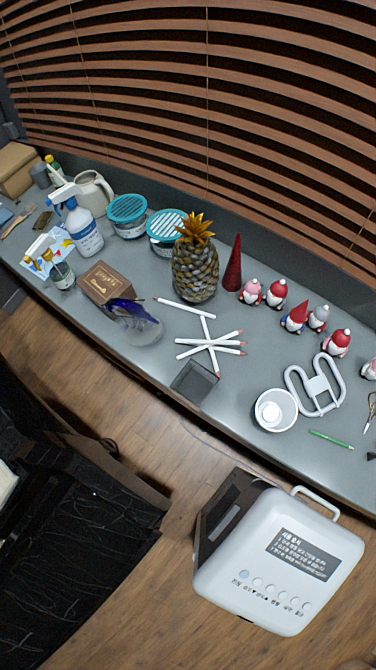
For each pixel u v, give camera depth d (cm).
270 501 50.0
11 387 55.9
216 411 63.5
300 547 44.1
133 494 52.5
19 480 37.7
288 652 78.6
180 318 73.0
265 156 46.5
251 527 47.7
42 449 43.0
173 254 60.7
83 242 75.6
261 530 46.4
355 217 45.5
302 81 31.1
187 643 84.6
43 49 44.0
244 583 41.5
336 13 18.5
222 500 85.6
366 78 24.9
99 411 136.2
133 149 65.8
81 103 58.1
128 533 50.2
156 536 51.6
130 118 55.0
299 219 55.3
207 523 77.3
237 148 49.9
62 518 48.8
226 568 43.4
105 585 45.3
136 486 58.2
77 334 153.5
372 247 48.1
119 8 29.1
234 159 51.6
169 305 74.6
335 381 65.3
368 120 29.7
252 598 39.9
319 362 67.4
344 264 55.8
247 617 38.3
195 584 43.7
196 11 27.1
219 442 129.6
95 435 131.3
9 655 30.0
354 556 42.0
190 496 119.3
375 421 60.7
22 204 95.5
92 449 62.6
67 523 48.6
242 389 65.4
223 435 130.9
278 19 23.6
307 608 37.5
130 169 71.0
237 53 31.2
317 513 49.5
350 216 45.9
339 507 113.2
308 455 58.6
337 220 49.3
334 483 55.4
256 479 70.6
